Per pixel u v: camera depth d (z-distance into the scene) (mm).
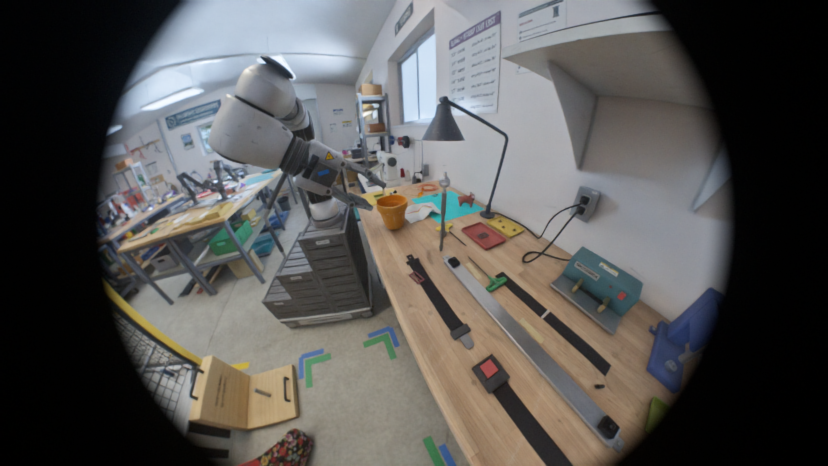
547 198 618
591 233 475
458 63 822
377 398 749
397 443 544
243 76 134
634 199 330
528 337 314
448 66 907
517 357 289
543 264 525
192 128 2666
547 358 265
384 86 2056
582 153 441
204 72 1715
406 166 2017
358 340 1075
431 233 730
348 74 3353
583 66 207
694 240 187
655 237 285
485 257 583
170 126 2290
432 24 1016
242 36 1236
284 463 314
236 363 767
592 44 136
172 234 840
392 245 666
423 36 1191
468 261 571
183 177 1175
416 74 1568
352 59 2499
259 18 1041
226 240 1223
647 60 109
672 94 147
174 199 1831
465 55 756
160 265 909
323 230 847
